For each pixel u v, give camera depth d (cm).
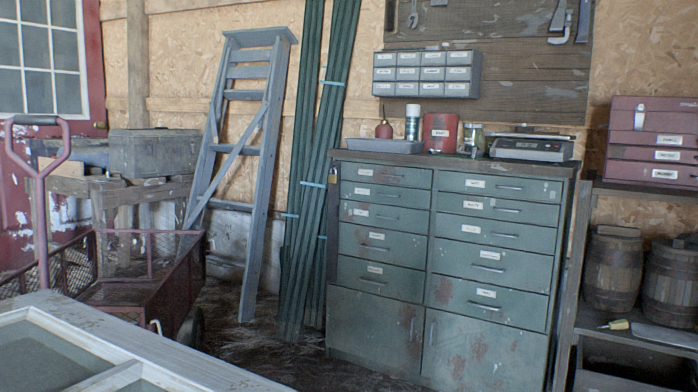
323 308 258.8
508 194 160.9
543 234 156.8
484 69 202.8
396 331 189.1
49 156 252.5
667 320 153.7
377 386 188.3
